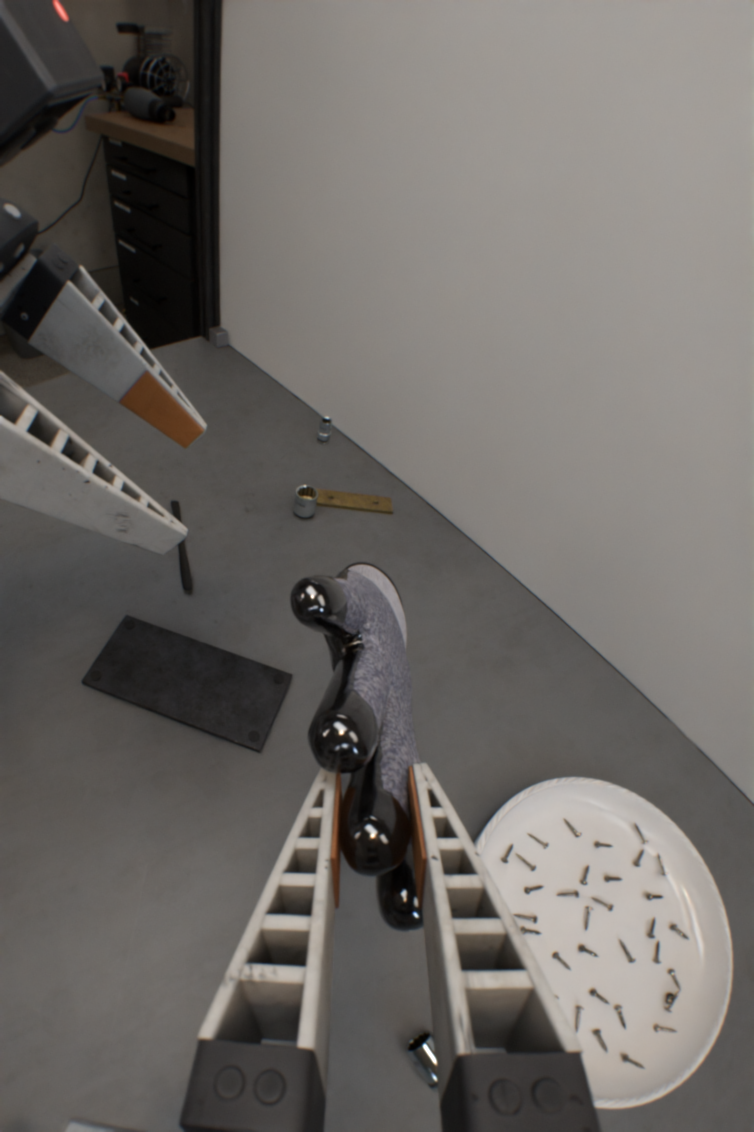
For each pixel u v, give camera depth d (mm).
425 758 503
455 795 486
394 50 380
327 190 541
